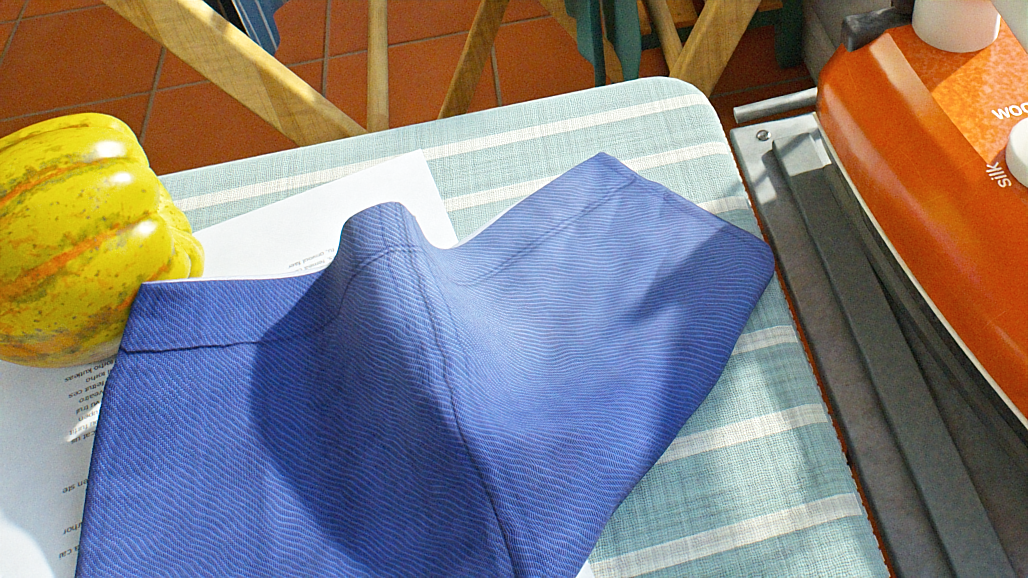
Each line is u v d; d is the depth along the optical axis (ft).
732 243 1.336
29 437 1.225
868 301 1.355
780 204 1.515
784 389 1.233
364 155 1.567
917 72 1.345
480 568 1.033
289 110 2.162
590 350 1.248
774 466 1.160
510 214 1.440
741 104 5.729
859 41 1.412
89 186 1.165
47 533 1.134
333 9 6.571
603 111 1.620
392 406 1.154
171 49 2.001
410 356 1.156
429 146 1.576
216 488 1.156
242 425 1.212
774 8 5.639
